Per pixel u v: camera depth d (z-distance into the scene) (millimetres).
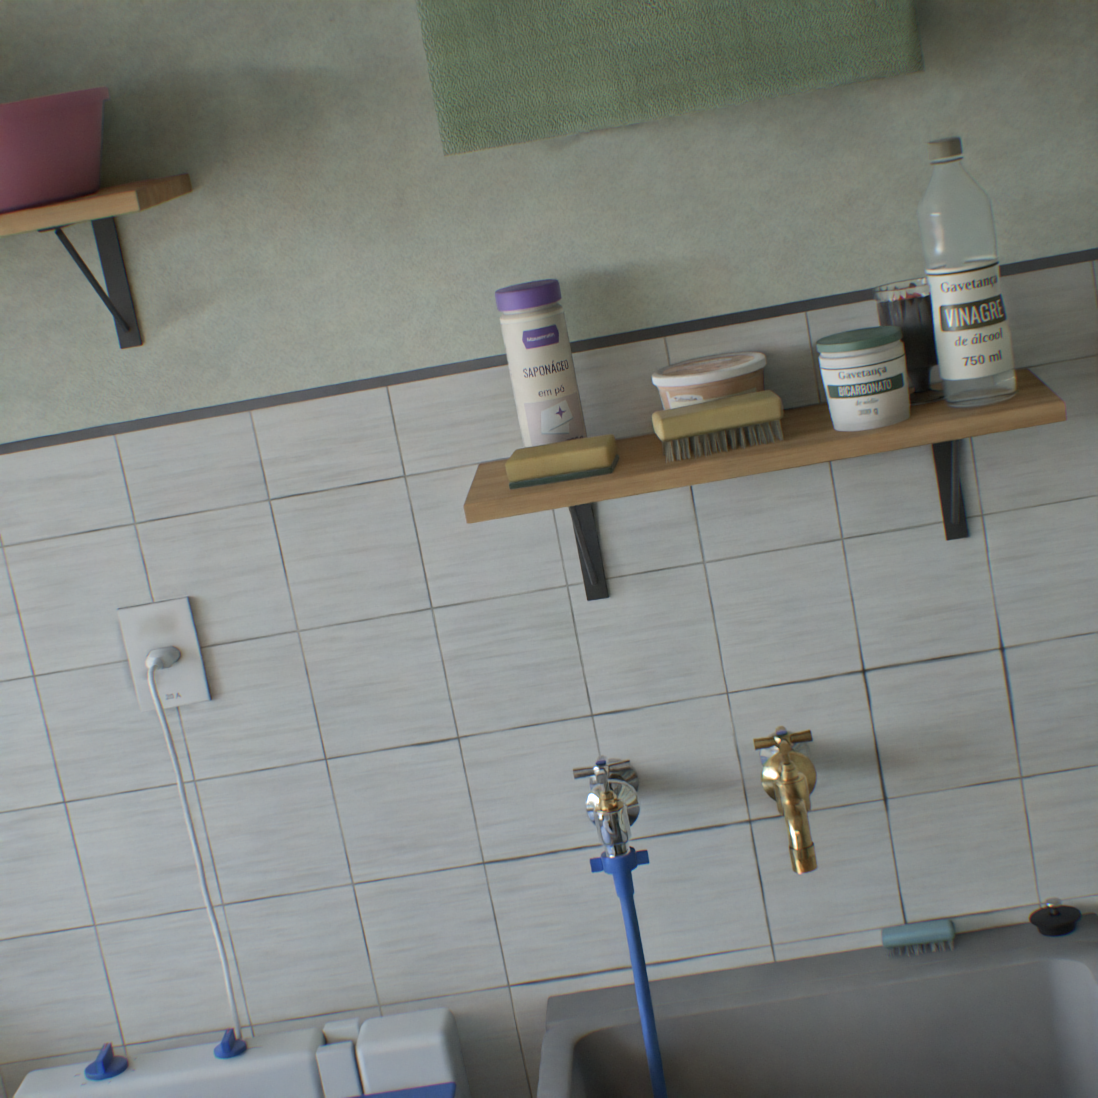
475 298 2459
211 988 2653
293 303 2469
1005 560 2497
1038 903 2583
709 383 2346
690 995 2559
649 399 2475
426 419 2491
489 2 2282
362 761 2582
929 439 2249
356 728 2574
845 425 2289
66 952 2651
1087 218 2410
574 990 2632
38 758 2599
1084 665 2519
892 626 2519
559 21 2283
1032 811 2559
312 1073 2509
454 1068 2506
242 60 2414
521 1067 2657
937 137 2399
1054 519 2484
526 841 2594
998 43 2375
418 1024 2526
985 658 2522
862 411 2273
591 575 2492
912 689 2534
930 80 2386
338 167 2434
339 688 2564
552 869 2601
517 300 2370
